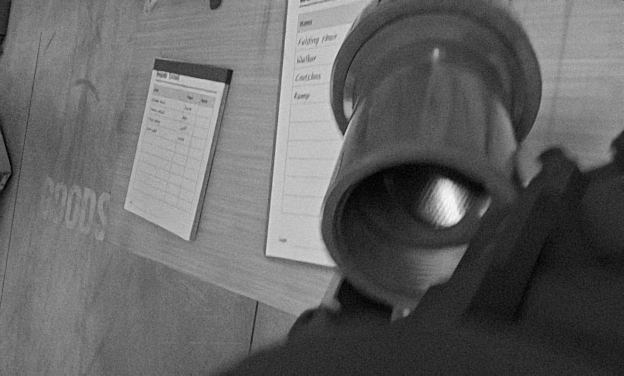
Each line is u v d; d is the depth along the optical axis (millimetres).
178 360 1878
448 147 137
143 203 673
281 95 542
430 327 50
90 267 2302
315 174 504
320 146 504
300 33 533
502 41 207
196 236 614
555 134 377
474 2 204
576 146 368
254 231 556
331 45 507
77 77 2533
